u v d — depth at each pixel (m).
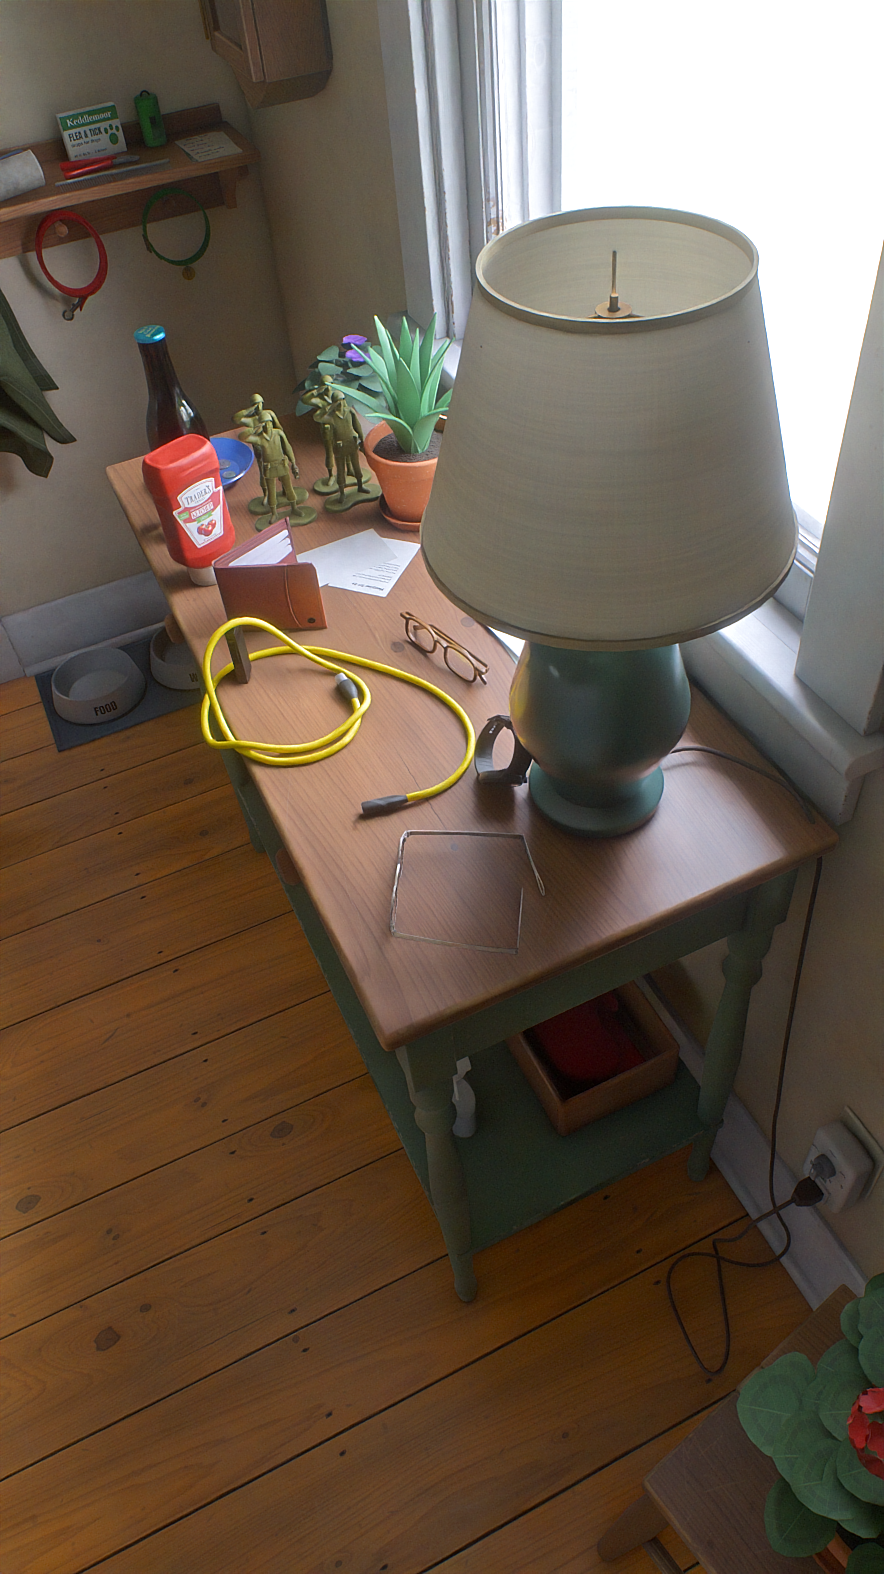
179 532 1.235
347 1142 1.666
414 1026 0.884
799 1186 1.256
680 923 1.048
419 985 0.908
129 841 2.111
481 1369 1.439
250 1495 1.360
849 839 1.031
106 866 2.072
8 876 2.073
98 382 2.139
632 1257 1.522
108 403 2.174
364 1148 1.657
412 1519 1.331
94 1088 1.757
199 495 1.224
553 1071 1.469
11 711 2.393
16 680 2.462
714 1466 1.004
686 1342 1.443
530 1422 1.393
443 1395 1.421
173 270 2.063
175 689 2.387
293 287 2.079
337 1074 1.744
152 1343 1.490
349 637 1.220
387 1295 1.510
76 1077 1.773
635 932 0.935
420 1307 1.497
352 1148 1.659
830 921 1.116
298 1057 1.769
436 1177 1.188
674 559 0.703
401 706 1.139
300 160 1.774
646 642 0.729
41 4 1.720
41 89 1.792
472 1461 1.368
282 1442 1.398
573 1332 1.461
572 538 0.699
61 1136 1.705
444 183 1.326
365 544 1.338
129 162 1.818
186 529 1.237
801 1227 1.427
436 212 1.362
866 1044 1.139
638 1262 1.516
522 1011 1.027
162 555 1.355
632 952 1.045
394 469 1.276
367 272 1.676
